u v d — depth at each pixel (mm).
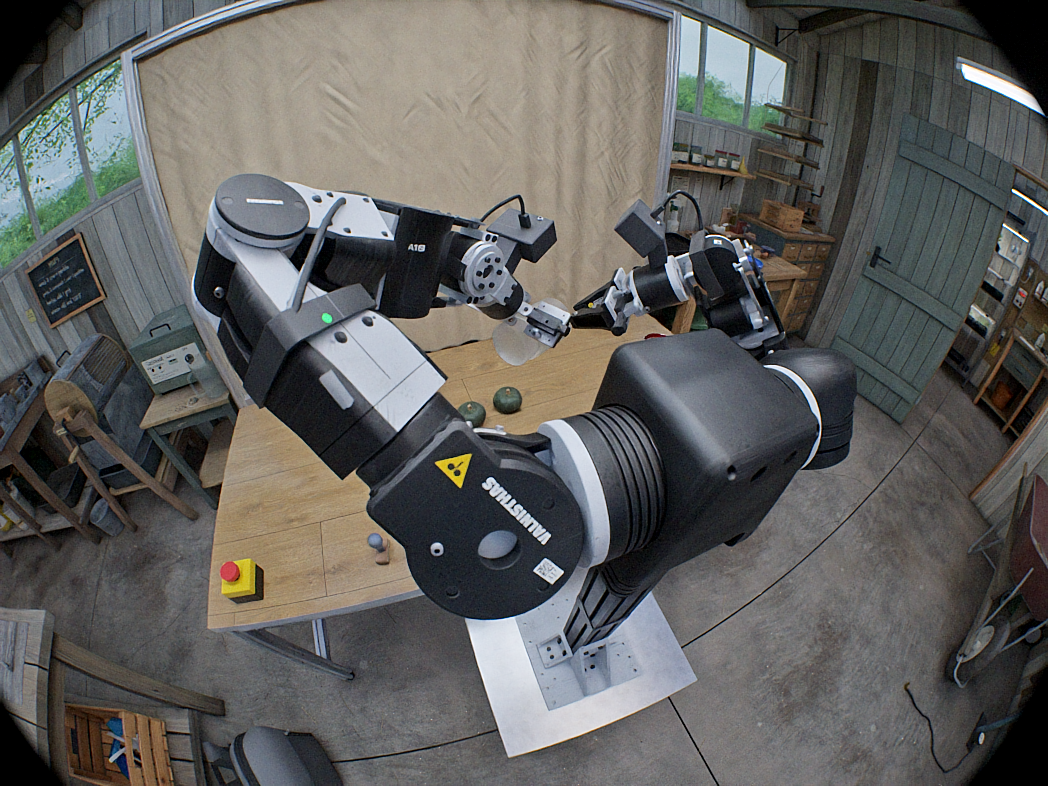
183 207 596
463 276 328
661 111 864
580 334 1202
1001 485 969
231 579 500
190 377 1177
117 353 1121
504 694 638
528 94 745
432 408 189
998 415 1614
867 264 1657
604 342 1167
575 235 1058
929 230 1190
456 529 172
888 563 1114
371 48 554
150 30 479
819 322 2347
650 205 1075
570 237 1054
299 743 661
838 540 1269
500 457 183
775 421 180
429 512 169
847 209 1793
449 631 1140
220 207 132
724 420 182
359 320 184
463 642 1111
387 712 901
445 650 1086
